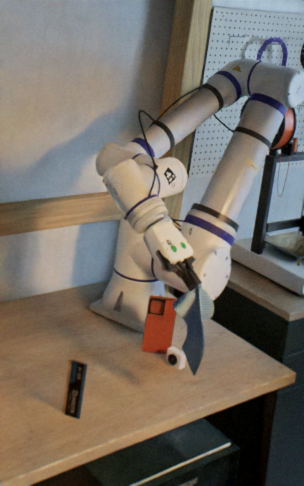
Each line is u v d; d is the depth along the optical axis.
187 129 2.329
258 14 2.908
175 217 2.736
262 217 2.775
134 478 2.092
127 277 2.376
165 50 2.680
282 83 2.406
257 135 2.372
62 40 2.401
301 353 2.597
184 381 2.104
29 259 2.486
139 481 2.091
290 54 3.072
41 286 2.538
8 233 2.363
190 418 1.976
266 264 2.760
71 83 2.455
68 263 2.592
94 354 2.175
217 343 2.337
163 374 2.123
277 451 2.614
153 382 2.077
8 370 2.039
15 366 2.062
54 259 2.551
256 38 2.927
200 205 2.313
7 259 2.432
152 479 2.100
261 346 2.604
